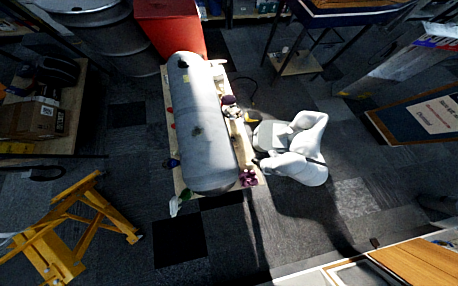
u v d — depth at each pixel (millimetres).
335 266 881
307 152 262
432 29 883
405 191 1250
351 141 1425
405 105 1128
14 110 854
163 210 1094
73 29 822
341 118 1533
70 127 1029
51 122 929
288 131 874
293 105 1570
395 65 1175
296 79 1733
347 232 1099
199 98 557
